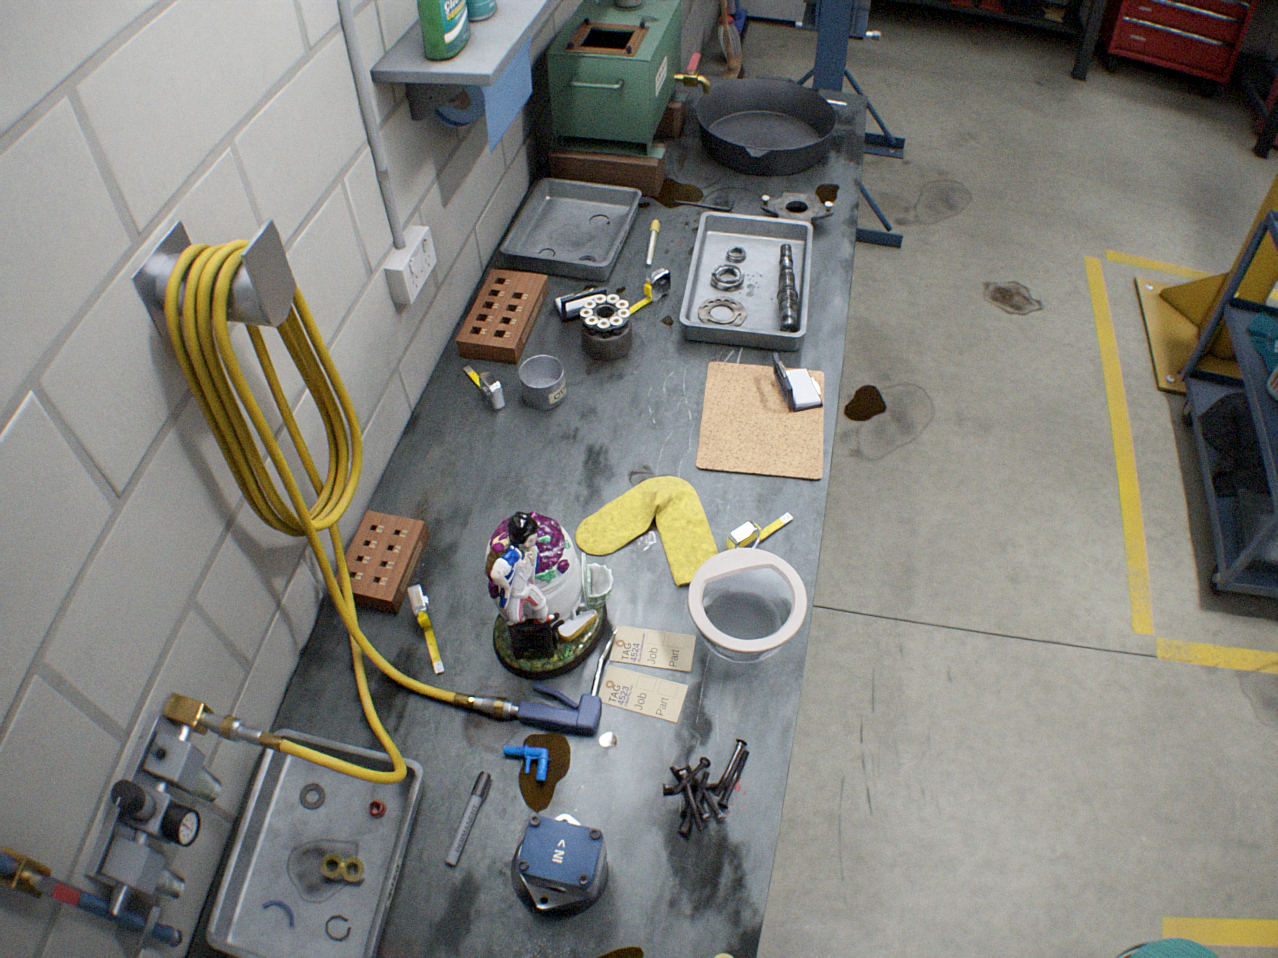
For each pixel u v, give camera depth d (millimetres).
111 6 699
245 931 1052
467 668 1312
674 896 1111
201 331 870
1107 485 2629
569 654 1295
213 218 958
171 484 968
